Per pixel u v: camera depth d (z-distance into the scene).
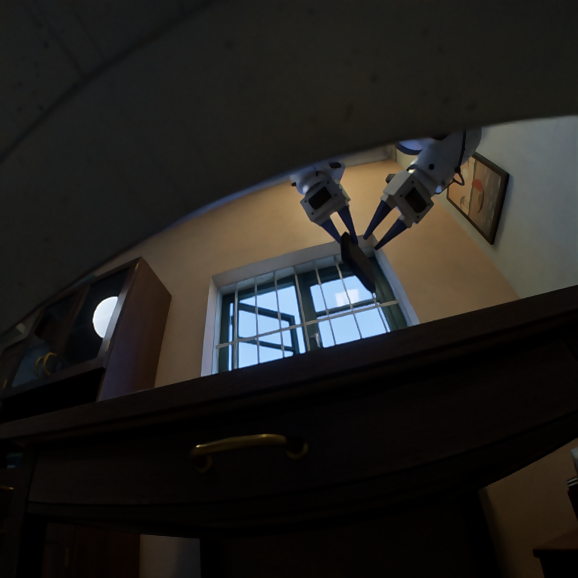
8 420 1.021
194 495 0.254
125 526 0.416
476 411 0.234
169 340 1.345
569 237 0.651
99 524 0.364
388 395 0.266
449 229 1.323
